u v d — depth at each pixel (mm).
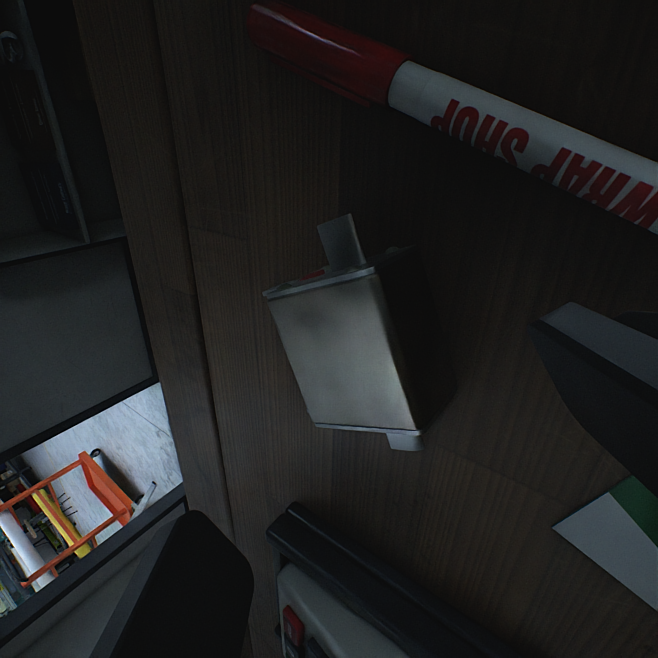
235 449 247
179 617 61
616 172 78
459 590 171
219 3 132
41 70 1235
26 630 2137
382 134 115
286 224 151
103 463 4237
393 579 186
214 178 165
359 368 116
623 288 94
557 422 116
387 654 172
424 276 121
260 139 143
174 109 164
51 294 1745
